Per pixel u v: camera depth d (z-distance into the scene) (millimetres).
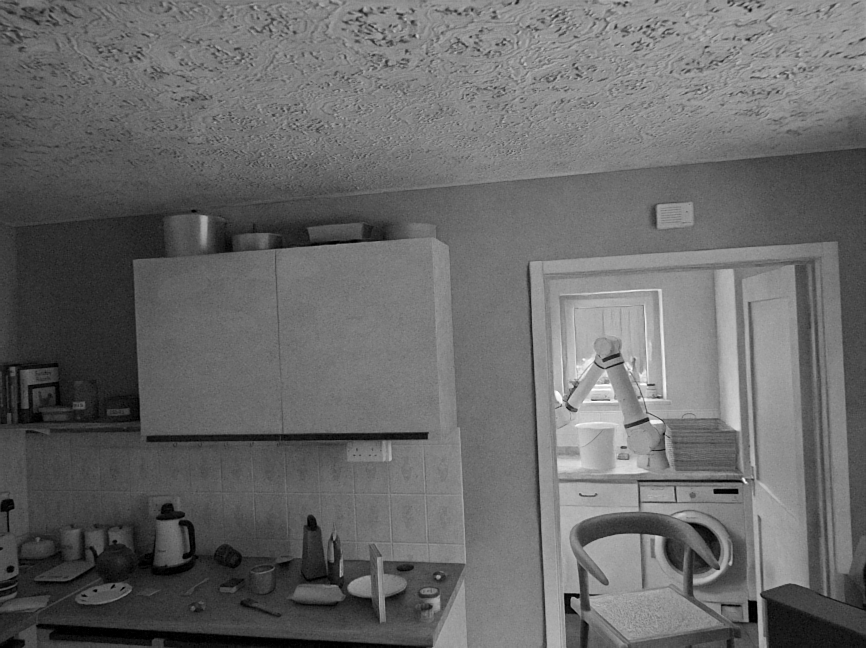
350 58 1366
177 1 1105
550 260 2531
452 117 1778
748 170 2389
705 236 2422
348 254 2393
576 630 3965
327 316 2412
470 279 2611
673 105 1763
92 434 2978
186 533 2721
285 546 2781
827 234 2335
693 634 2830
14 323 3039
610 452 4179
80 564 2761
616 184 2489
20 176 2184
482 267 2600
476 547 2614
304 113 1692
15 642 2255
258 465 2804
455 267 2623
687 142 2141
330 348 2411
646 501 4054
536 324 2543
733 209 2401
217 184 2424
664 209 2420
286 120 1740
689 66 1494
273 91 1530
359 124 1802
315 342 2423
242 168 2212
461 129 1889
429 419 2333
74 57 1301
